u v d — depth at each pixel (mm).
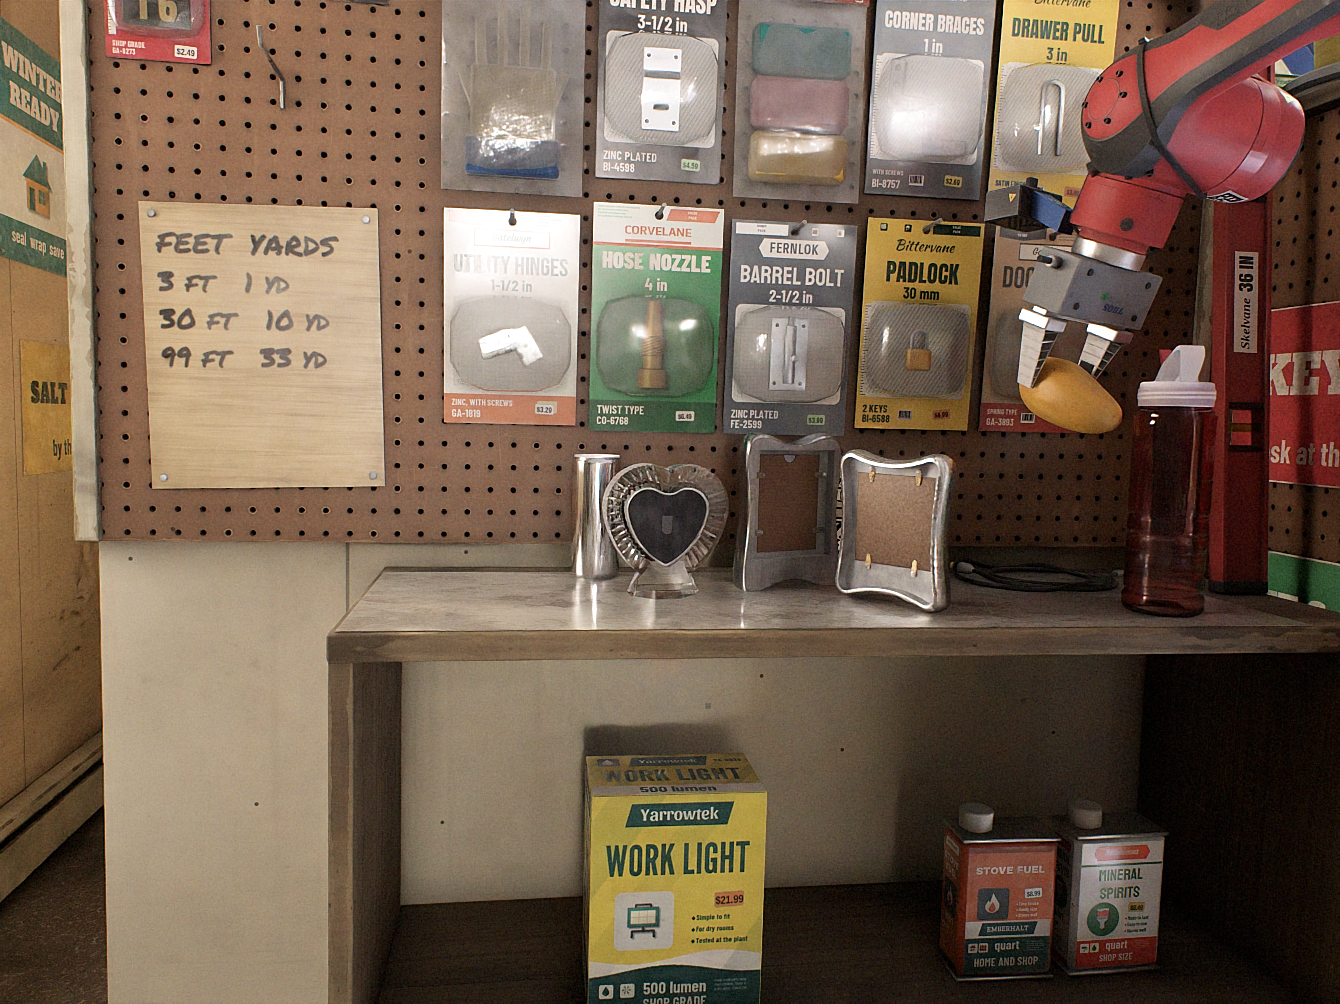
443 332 1113
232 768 1146
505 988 1021
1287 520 1159
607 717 1205
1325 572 1099
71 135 1034
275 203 1080
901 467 963
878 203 1173
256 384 1088
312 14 1065
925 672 1260
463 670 1174
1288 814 1060
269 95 1066
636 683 1206
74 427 1059
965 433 1216
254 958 1169
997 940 1055
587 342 1138
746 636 857
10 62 2184
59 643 2449
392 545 1149
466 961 1068
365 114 1081
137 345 1069
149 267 1062
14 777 2241
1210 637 922
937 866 1286
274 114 1068
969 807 1069
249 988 1171
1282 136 815
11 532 2211
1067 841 1076
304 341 1091
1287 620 963
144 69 1050
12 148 2194
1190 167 820
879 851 1272
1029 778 1294
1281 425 1165
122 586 1111
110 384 1068
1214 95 761
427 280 1106
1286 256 1166
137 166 1053
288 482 1102
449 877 1194
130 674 1120
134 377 1071
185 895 1151
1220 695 1163
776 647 862
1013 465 1227
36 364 2311
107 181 1050
